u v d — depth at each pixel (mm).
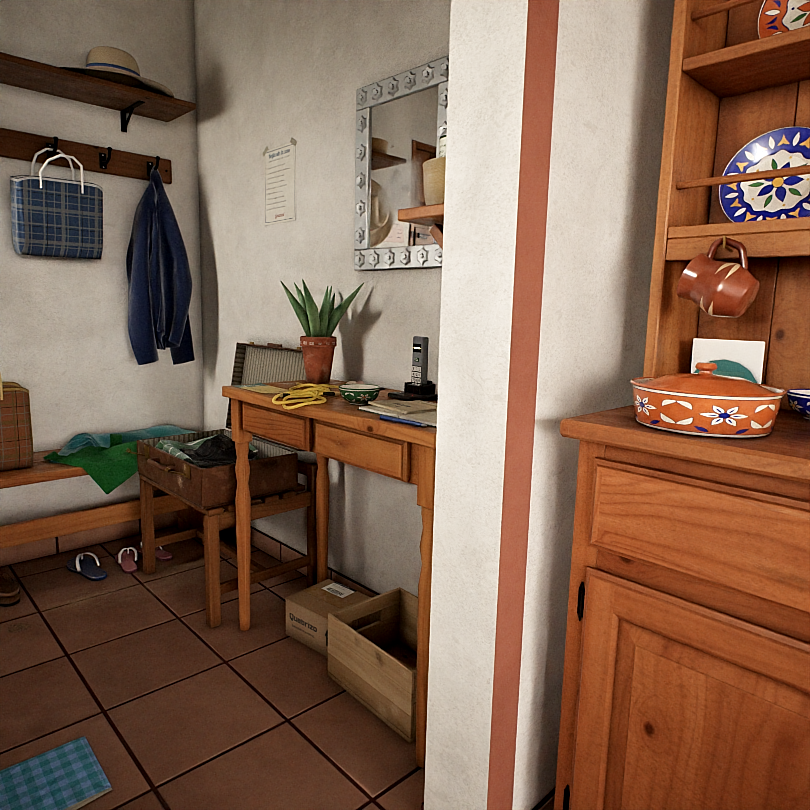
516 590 1047
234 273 2585
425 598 1322
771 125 1107
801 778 792
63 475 2157
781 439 856
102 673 1723
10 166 2249
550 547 1111
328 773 1375
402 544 1961
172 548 2613
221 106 2544
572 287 1053
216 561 1956
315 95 2086
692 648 886
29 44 2243
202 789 1321
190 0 2625
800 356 1106
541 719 1169
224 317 2681
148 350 2534
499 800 1095
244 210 2483
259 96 2333
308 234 2183
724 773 862
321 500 2119
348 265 2037
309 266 2195
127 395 2647
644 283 1243
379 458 1374
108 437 2495
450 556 1080
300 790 1325
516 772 1127
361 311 2009
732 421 840
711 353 1135
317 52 2058
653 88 1167
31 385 2385
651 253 1248
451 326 1032
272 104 2275
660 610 909
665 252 1083
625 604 949
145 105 2403
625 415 1026
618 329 1190
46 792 1296
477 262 980
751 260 1149
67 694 1628
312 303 1856
